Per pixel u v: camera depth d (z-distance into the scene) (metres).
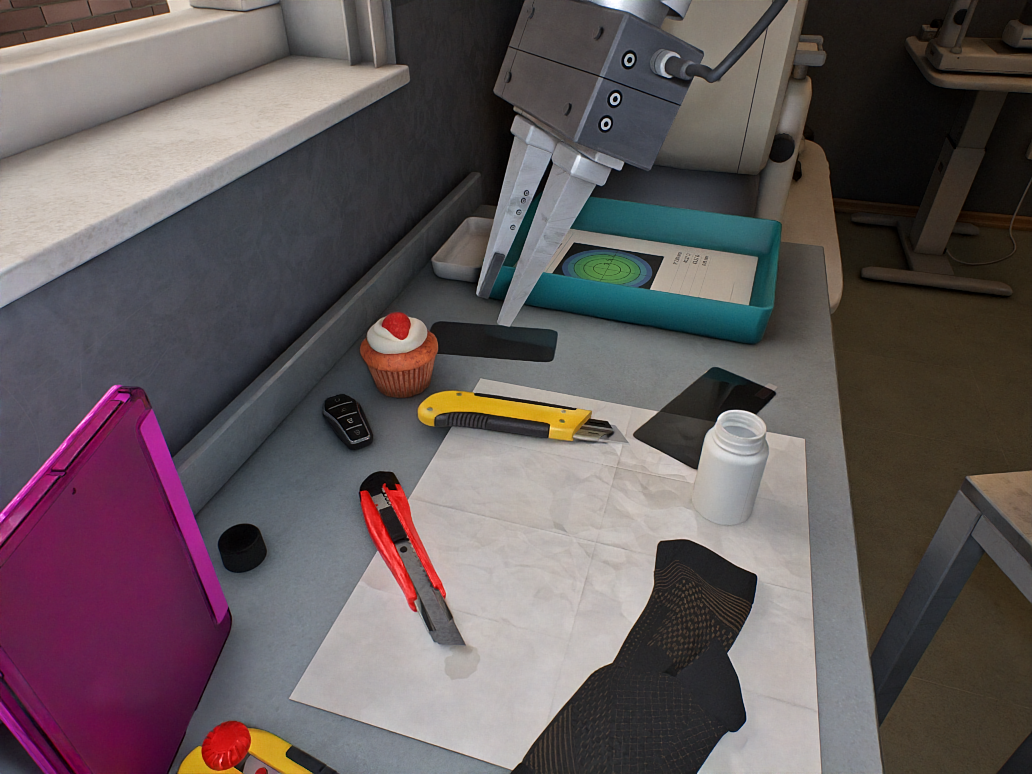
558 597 0.498
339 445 0.629
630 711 0.418
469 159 1.064
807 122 3.113
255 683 0.446
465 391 0.652
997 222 3.115
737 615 0.470
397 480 0.585
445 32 0.900
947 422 2.027
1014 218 3.090
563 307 0.815
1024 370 2.240
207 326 0.564
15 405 0.418
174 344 0.532
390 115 0.797
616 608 0.491
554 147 0.431
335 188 0.711
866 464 1.880
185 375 0.550
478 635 0.473
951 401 2.107
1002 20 2.729
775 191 1.208
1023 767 0.921
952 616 1.502
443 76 0.918
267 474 0.598
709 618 0.468
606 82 0.337
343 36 0.801
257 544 0.513
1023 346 2.352
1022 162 2.971
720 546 0.537
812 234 1.292
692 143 1.031
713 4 0.905
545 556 0.528
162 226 0.500
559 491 0.583
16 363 0.413
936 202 2.698
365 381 0.708
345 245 0.751
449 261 0.919
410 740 0.417
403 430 0.646
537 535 0.544
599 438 0.633
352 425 0.629
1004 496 0.571
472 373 0.721
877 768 0.408
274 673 0.451
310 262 0.691
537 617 0.485
